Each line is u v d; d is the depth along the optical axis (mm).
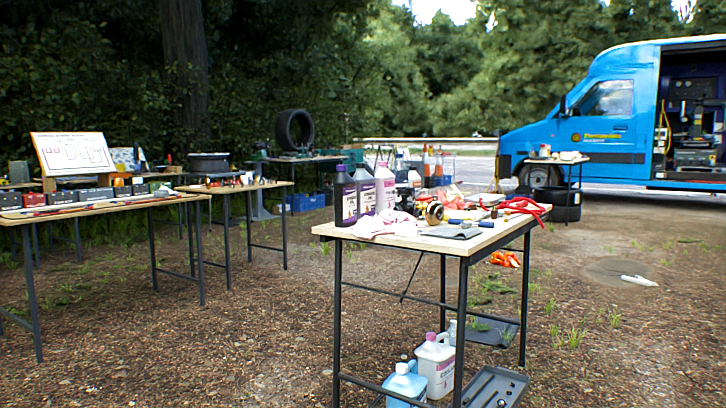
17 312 2986
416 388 1738
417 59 43137
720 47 7103
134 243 5060
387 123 36734
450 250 1386
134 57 8605
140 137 5841
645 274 3801
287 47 10203
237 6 10011
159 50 9464
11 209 2456
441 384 2016
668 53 7609
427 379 1831
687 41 6651
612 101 32384
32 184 3989
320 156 7601
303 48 10365
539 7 32621
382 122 38309
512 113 32652
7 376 2231
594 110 31748
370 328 2792
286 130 6656
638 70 7027
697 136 7440
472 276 3801
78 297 3354
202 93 6468
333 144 9054
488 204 2096
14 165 4039
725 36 6394
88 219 5665
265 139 8400
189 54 6506
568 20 31801
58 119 5454
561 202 6047
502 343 2524
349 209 1679
